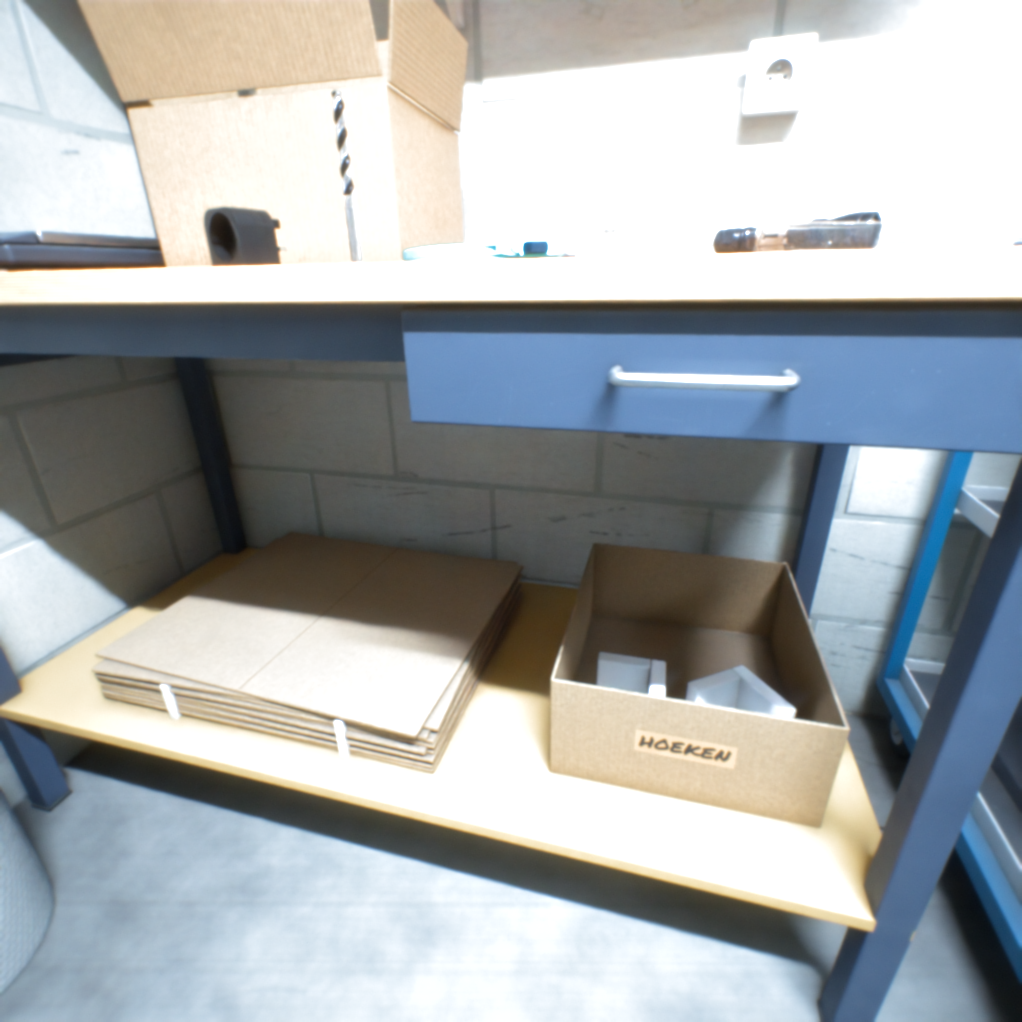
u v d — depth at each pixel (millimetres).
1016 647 433
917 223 827
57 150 968
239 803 999
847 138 811
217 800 1006
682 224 908
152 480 1210
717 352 400
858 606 1081
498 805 714
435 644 899
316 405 1226
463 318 438
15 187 912
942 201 810
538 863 888
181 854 912
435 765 767
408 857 901
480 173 957
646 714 678
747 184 864
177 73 592
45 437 991
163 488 1240
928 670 1037
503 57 882
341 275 438
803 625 818
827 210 850
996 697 453
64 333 572
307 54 556
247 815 977
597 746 720
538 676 942
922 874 542
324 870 884
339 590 1059
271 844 926
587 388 434
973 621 455
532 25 856
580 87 871
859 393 386
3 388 922
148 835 944
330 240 635
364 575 1111
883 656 1107
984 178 788
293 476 1320
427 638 915
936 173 800
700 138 857
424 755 755
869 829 675
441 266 415
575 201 935
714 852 652
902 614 993
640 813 700
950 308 354
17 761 948
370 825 955
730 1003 715
